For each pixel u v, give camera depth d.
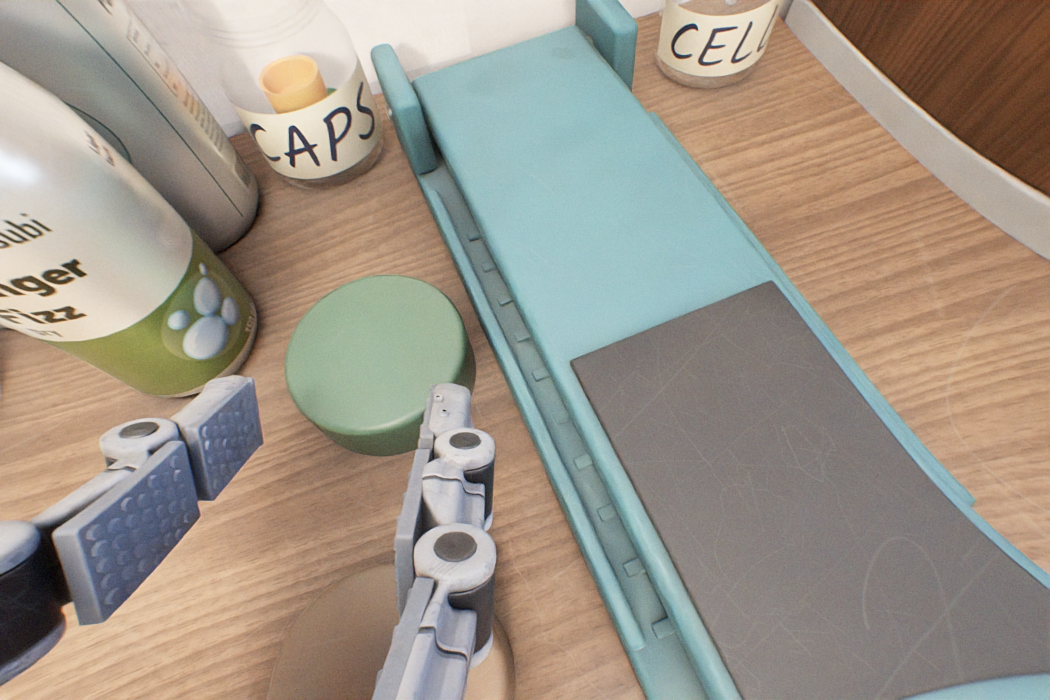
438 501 0.122
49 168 0.160
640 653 0.174
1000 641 0.144
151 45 0.225
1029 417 0.212
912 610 0.146
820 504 0.160
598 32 0.267
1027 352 0.224
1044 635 0.144
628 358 0.187
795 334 0.185
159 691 0.197
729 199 0.272
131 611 0.210
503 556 0.206
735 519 0.160
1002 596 0.147
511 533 0.210
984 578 0.149
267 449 0.235
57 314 0.182
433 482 0.126
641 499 0.166
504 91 0.259
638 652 0.174
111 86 0.212
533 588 0.200
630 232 0.215
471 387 0.234
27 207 0.158
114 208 0.175
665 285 0.202
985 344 0.226
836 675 0.141
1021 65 0.278
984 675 0.141
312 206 0.296
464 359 0.217
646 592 0.181
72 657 0.206
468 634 0.098
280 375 0.251
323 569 0.210
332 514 0.219
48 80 0.205
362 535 0.214
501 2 0.325
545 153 0.238
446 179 0.274
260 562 0.213
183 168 0.242
